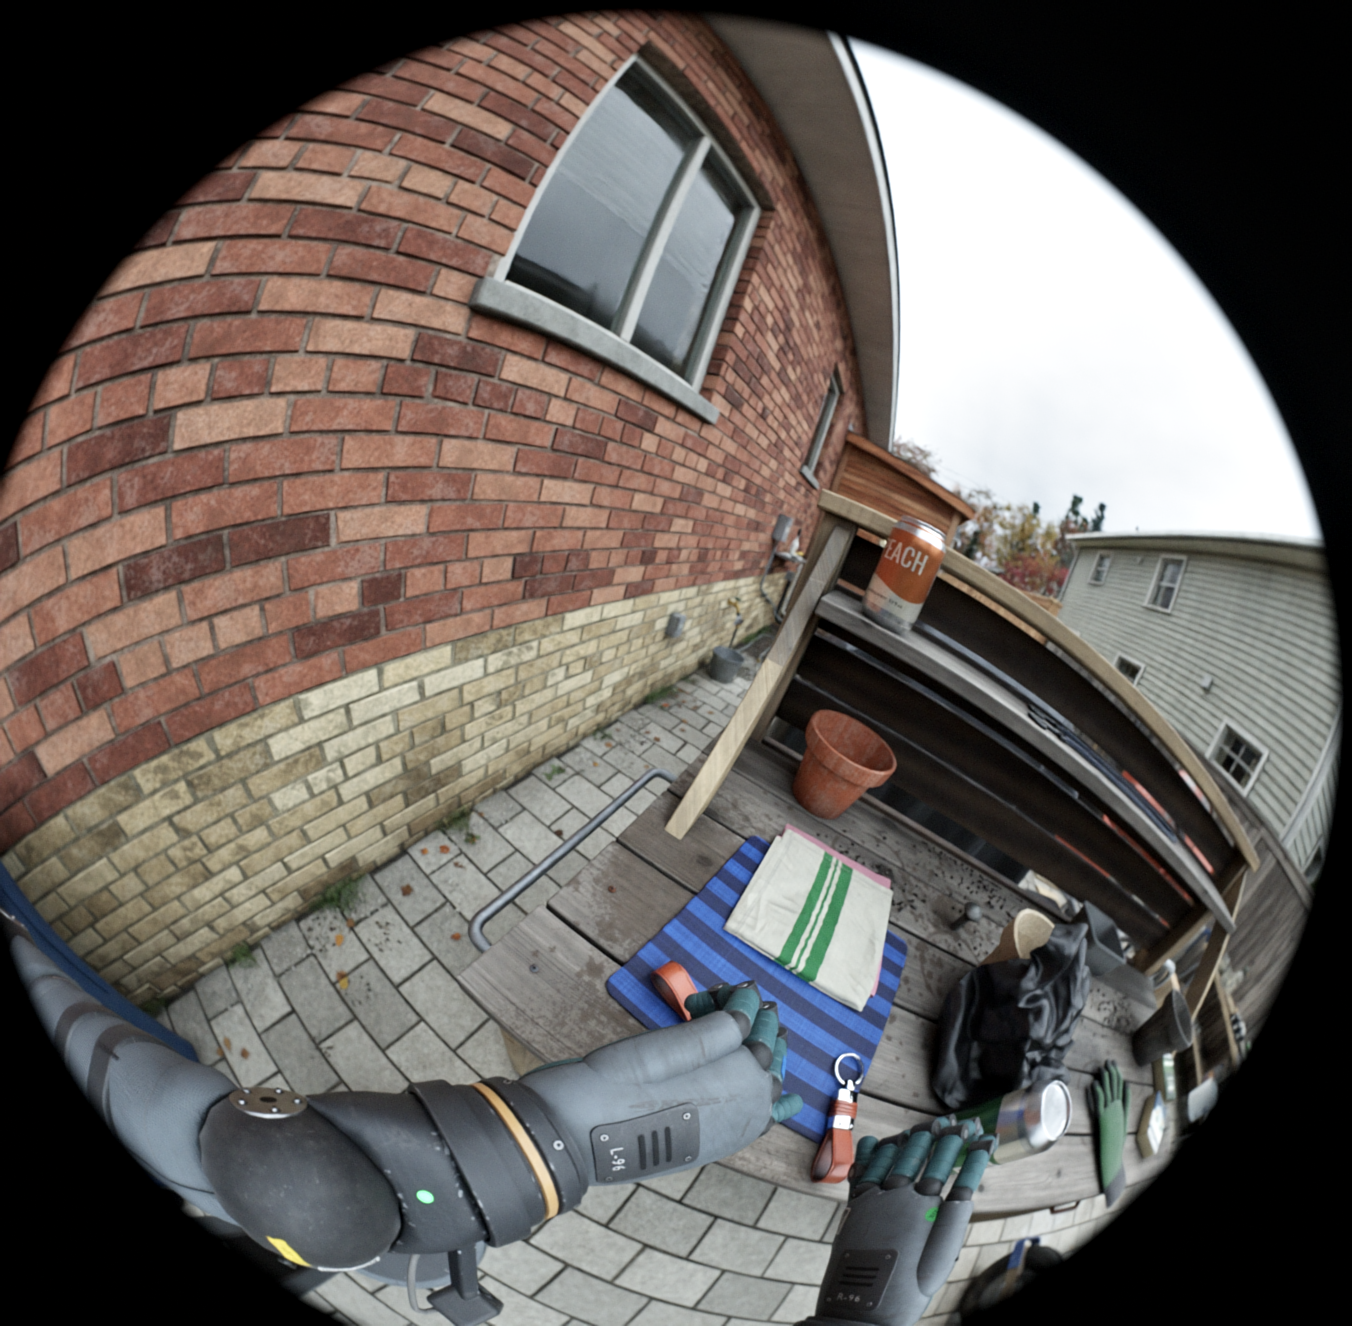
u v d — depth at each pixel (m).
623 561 1.471
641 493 1.341
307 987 0.615
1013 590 0.328
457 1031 0.724
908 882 0.408
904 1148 0.093
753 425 1.754
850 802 0.458
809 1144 0.149
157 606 0.273
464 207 0.271
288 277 0.163
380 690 0.834
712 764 0.406
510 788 1.533
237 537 0.377
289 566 0.499
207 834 0.466
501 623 1.101
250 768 0.556
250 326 0.175
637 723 2.164
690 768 0.498
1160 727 0.221
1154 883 0.253
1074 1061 0.144
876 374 2.822
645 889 0.334
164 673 0.323
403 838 1.111
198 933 0.425
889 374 2.674
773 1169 0.132
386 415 0.506
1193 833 0.191
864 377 3.036
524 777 1.608
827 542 0.434
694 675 2.868
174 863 0.376
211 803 0.470
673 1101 0.092
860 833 0.471
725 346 1.206
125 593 0.204
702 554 2.043
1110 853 0.325
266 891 0.650
